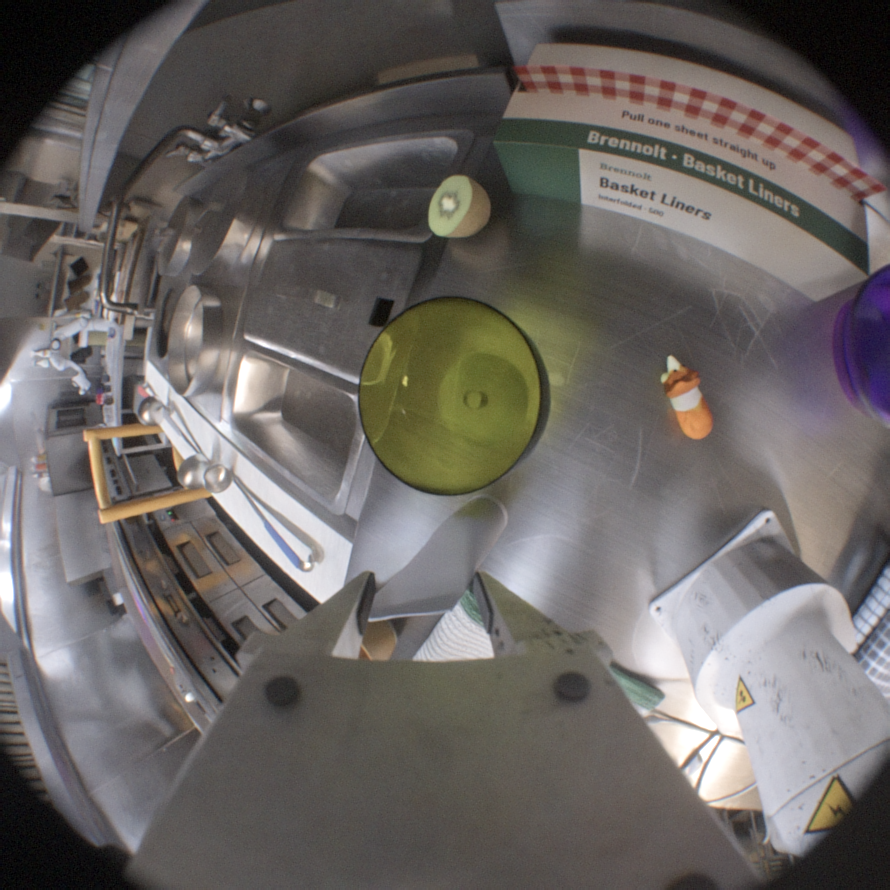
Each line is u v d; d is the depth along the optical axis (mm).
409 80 190
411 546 282
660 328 173
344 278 325
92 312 1847
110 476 1750
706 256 146
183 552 1506
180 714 1140
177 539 1562
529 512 232
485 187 201
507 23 90
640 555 200
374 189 393
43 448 1608
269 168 368
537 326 209
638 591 203
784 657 79
